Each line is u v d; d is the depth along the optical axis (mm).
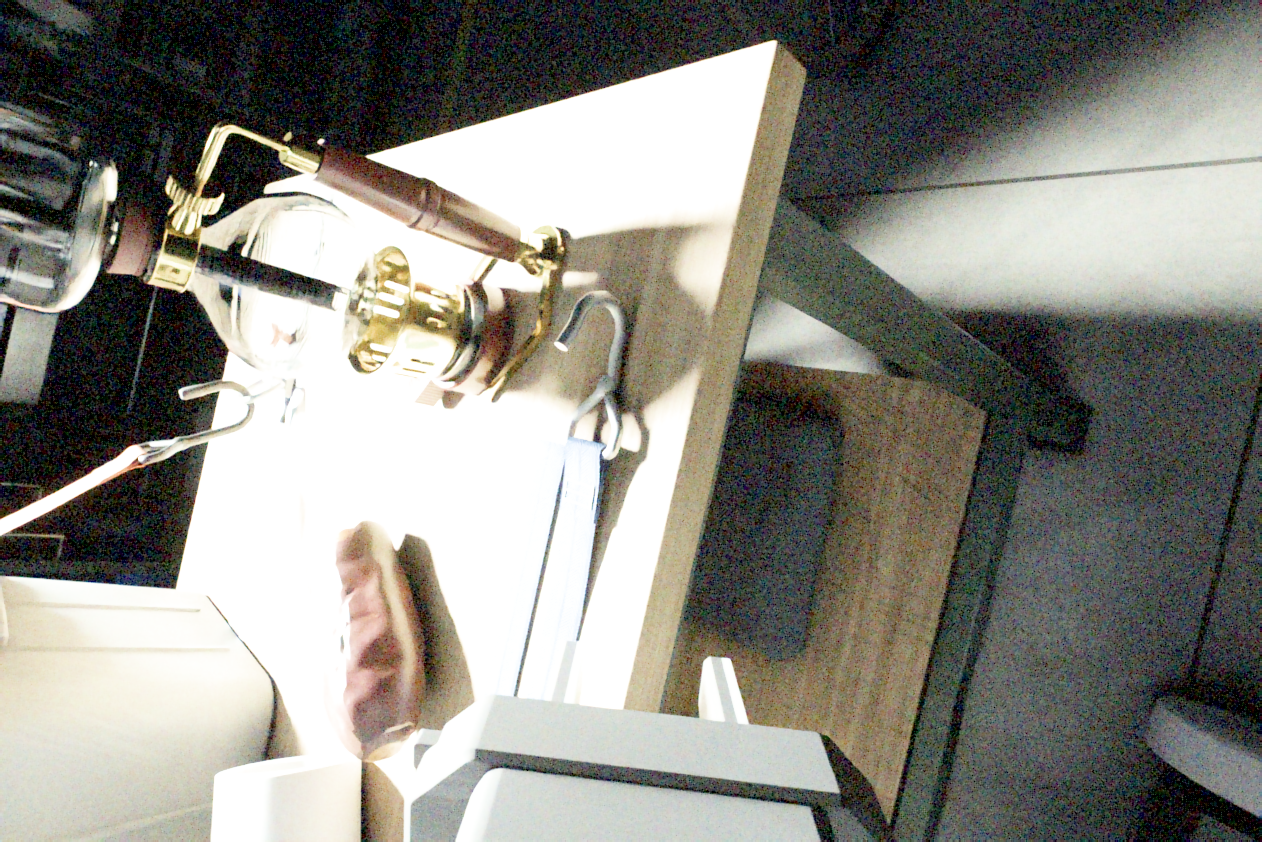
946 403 798
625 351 345
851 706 822
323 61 2591
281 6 3014
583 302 319
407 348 374
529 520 374
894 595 807
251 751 553
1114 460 849
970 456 771
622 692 313
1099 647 832
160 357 4424
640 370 336
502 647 374
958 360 583
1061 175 939
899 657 792
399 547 471
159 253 301
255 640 625
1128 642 813
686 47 1492
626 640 316
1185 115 852
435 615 428
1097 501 855
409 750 426
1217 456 783
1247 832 582
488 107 2046
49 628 555
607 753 167
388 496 493
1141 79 890
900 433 830
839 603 852
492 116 2022
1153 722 686
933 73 1089
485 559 401
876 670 808
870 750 799
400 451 490
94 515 2628
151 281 310
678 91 347
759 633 856
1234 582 757
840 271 432
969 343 593
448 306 383
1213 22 846
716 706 212
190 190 293
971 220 1014
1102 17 933
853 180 1160
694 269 321
